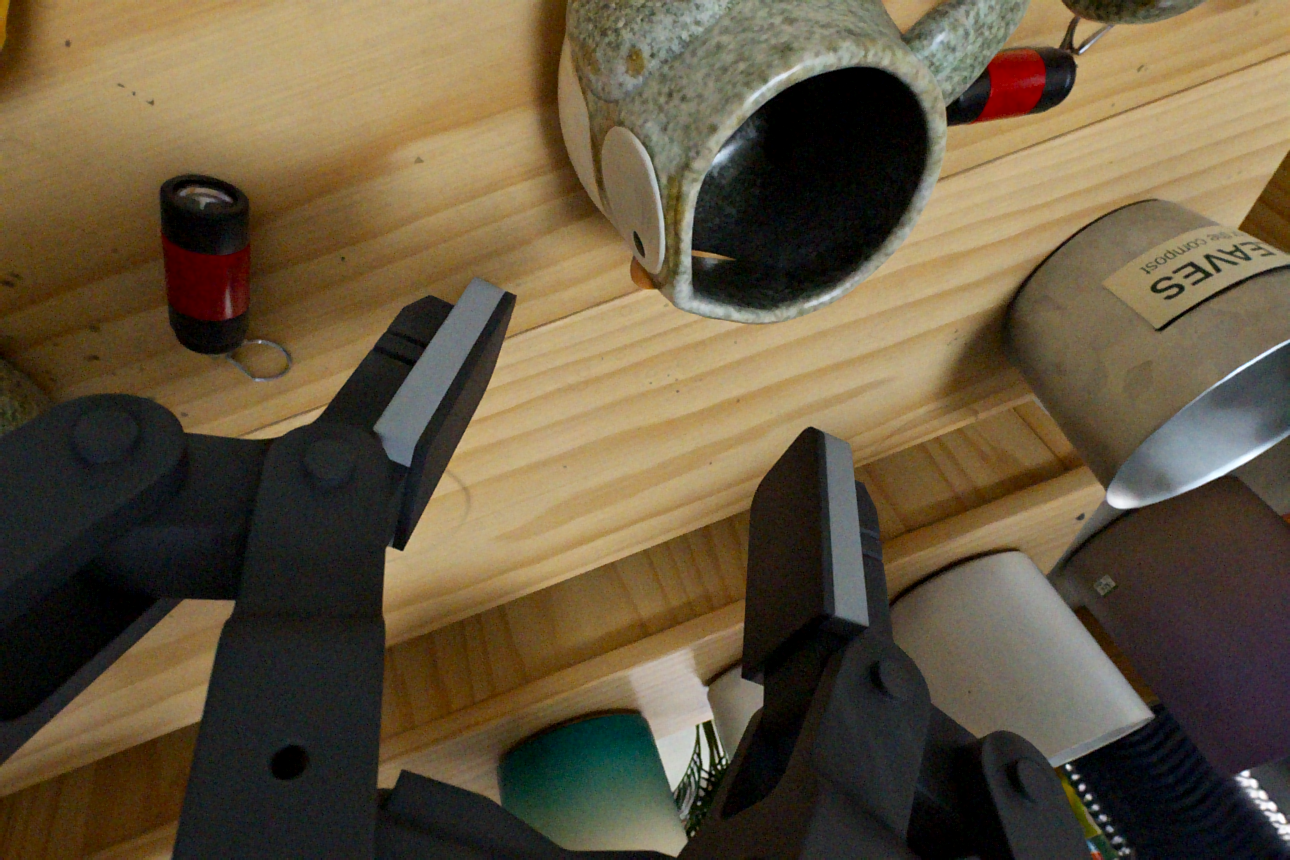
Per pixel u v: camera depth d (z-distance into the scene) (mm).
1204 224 325
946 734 84
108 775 479
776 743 88
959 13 148
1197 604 638
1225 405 376
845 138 212
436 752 452
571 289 274
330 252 230
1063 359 342
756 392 364
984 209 314
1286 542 637
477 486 350
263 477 65
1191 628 639
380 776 453
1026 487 475
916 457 511
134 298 221
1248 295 288
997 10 151
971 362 409
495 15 192
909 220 179
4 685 63
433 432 78
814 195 219
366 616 60
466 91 205
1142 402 304
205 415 264
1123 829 869
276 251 224
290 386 266
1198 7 266
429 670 481
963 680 455
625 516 417
